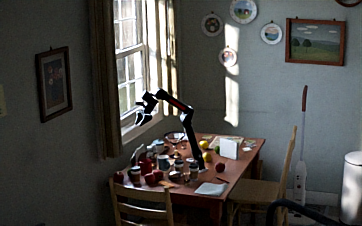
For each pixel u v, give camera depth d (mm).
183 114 3430
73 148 3088
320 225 4203
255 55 4447
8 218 2520
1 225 2466
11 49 2459
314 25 4187
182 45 4662
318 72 4289
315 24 4182
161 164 3494
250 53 4459
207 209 4594
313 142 4468
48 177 2852
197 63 4658
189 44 4636
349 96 4246
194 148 3453
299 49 4288
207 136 4205
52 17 2766
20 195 2611
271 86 4471
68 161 3043
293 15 4235
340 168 4440
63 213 3021
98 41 3075
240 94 4592
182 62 4707
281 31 4286
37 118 2718
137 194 2914
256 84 4515
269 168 4682
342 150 4391
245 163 3627
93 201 3361
